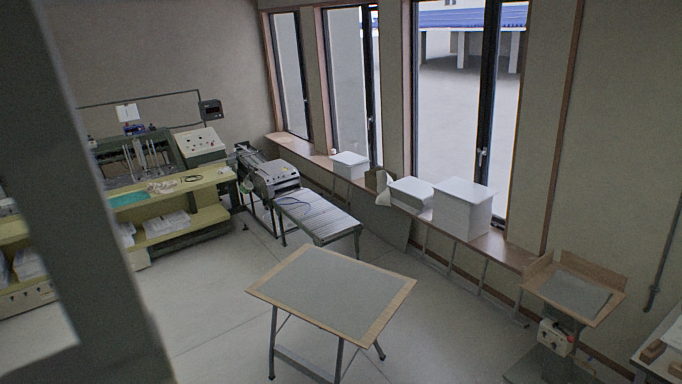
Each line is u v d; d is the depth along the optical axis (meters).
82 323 0.302
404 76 3.549
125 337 0.326
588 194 2.434
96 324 0.309
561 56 2.337
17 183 0.254
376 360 2.803
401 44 3.445
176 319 3.316
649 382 2.444
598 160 2.327
